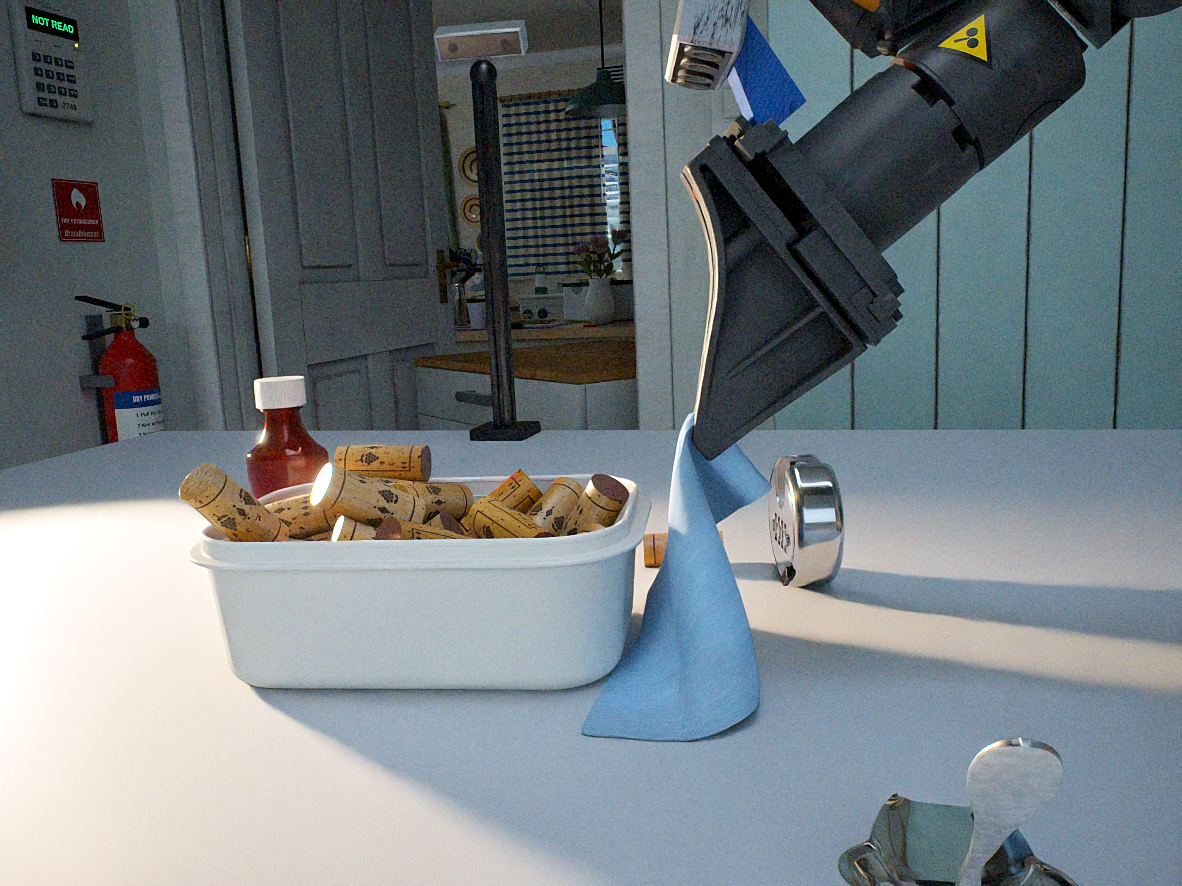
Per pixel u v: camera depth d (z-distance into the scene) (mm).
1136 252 1152
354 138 2456
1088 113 1141
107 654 492
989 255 1197
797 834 309
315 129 2311
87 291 1888
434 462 958
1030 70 374
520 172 7741
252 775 363
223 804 344
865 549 606
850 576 556
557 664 414
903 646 453
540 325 4371
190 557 430
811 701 402
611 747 371
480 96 1027
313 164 2305
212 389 2072
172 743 392
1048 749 162
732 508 448
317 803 341
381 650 421
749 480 429
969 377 1228
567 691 422
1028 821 310
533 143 7690
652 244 1759
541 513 488
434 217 2850
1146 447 868
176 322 2084
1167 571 539
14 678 466
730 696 379
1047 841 299
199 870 305
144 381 1871
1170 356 1161
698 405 424
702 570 402
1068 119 1148
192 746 388
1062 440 917
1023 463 827
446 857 306
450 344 2953
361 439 1118
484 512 460
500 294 1055
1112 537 606
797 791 334
